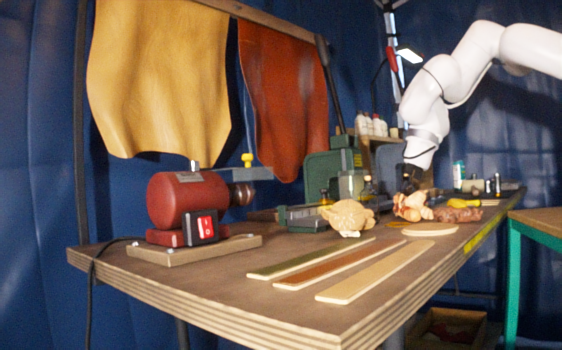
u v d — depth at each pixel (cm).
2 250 61.0
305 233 68.8
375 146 158.7
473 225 58.8
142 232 86.6
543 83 149.0
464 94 71.3
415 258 40.6
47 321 66.0
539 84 150.3
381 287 31.2
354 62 170.0
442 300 188.9
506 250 165.1
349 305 27.5
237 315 28.3
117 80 71.9
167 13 83.7
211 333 98.7
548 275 149.4
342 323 24.0
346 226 57.4
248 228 82.7
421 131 74.1
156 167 91.2
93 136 77.0
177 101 83.9
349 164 82.9
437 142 74.3
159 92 81.5
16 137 64.3
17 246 63.3
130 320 81.0
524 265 158.6
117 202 81.9
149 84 80.9
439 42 185.8
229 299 31.3
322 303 28.6
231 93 110.8
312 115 126.8
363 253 44.9
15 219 63.2
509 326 74.9
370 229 67.0
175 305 35.1
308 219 69.5
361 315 25.1
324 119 127.9
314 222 67.4
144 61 80.0
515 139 161.4
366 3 185.6
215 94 93.6
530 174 155.8
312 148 125.7
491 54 66.7
